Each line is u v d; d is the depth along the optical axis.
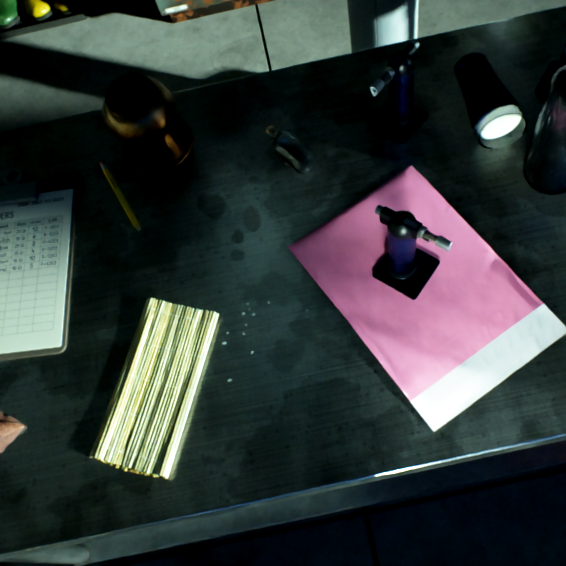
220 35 2.425
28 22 2.556
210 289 1.027
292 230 1.054
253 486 0.898
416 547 1.649
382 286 0.990
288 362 0.965
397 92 1.033
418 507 1.687
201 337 0.985
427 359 0.937
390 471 0.887
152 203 1.104
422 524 1.669
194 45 2.418
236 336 0.990
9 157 1.178
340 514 1.700
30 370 1.004
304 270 1.023
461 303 0.965
